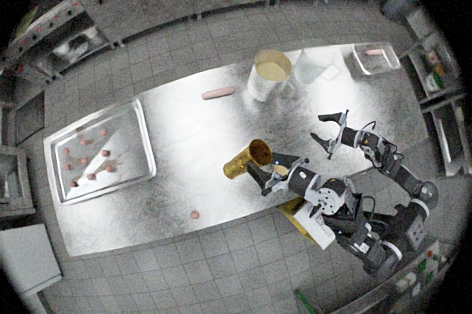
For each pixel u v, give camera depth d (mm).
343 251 1687
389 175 664
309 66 898
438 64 1555
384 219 688
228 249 1690
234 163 566
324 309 1626
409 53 1667
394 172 650
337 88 890
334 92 888
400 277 1433
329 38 1888
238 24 1887
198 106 875
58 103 1803
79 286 1621
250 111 874
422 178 1755
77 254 806
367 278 1654
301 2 1935
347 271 1666
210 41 1863
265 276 1667
